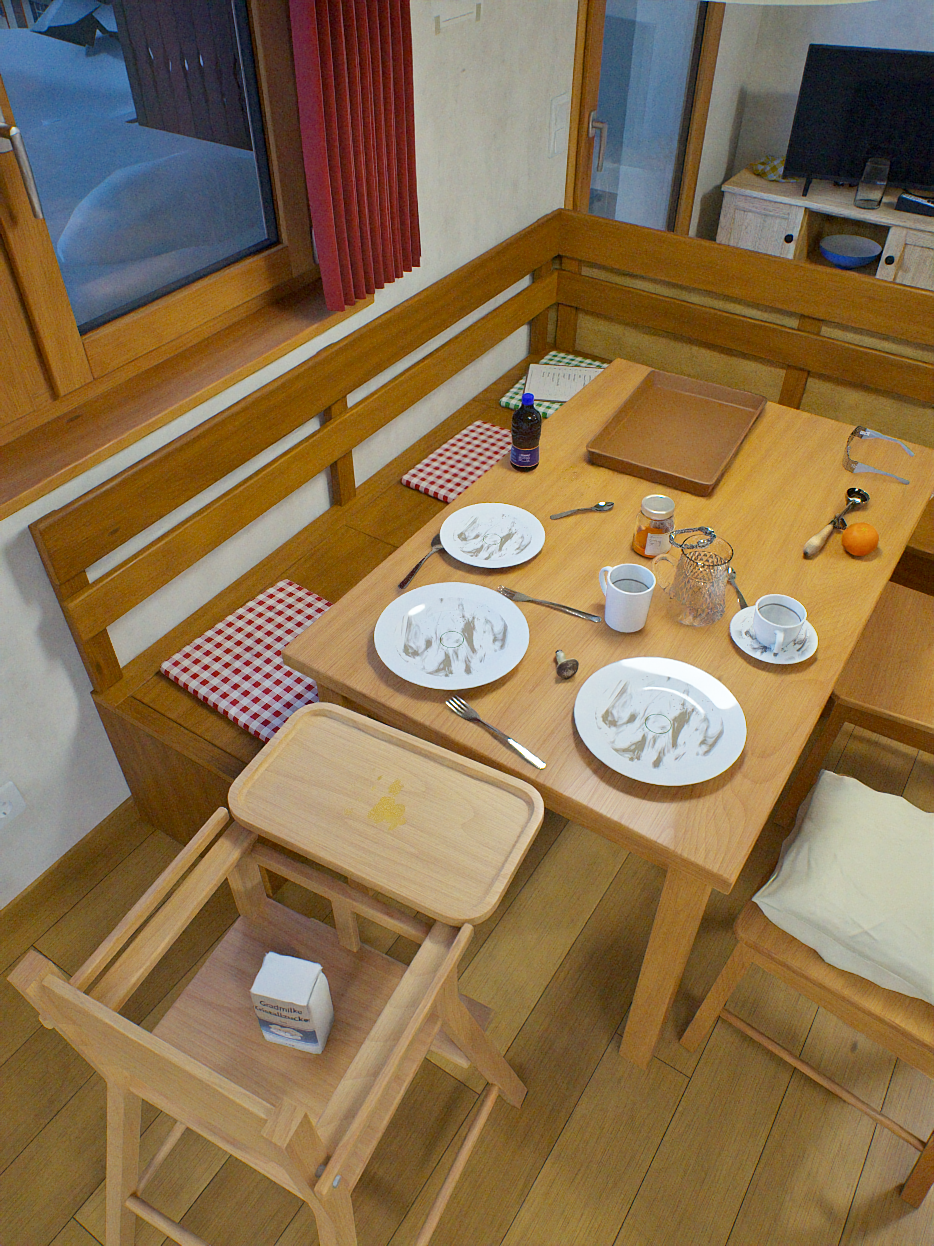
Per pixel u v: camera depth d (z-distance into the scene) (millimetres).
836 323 2503
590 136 2752
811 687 1491
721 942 1976
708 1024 1711
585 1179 1647
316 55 1663
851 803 1581
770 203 3582
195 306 1919
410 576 1674
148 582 1859
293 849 1268
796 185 3623
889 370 2447
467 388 2768
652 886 2074
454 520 1790
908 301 2324
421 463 2475
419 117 2115
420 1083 1766
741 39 3500
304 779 1349
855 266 3654
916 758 2339
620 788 1345
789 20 3533
